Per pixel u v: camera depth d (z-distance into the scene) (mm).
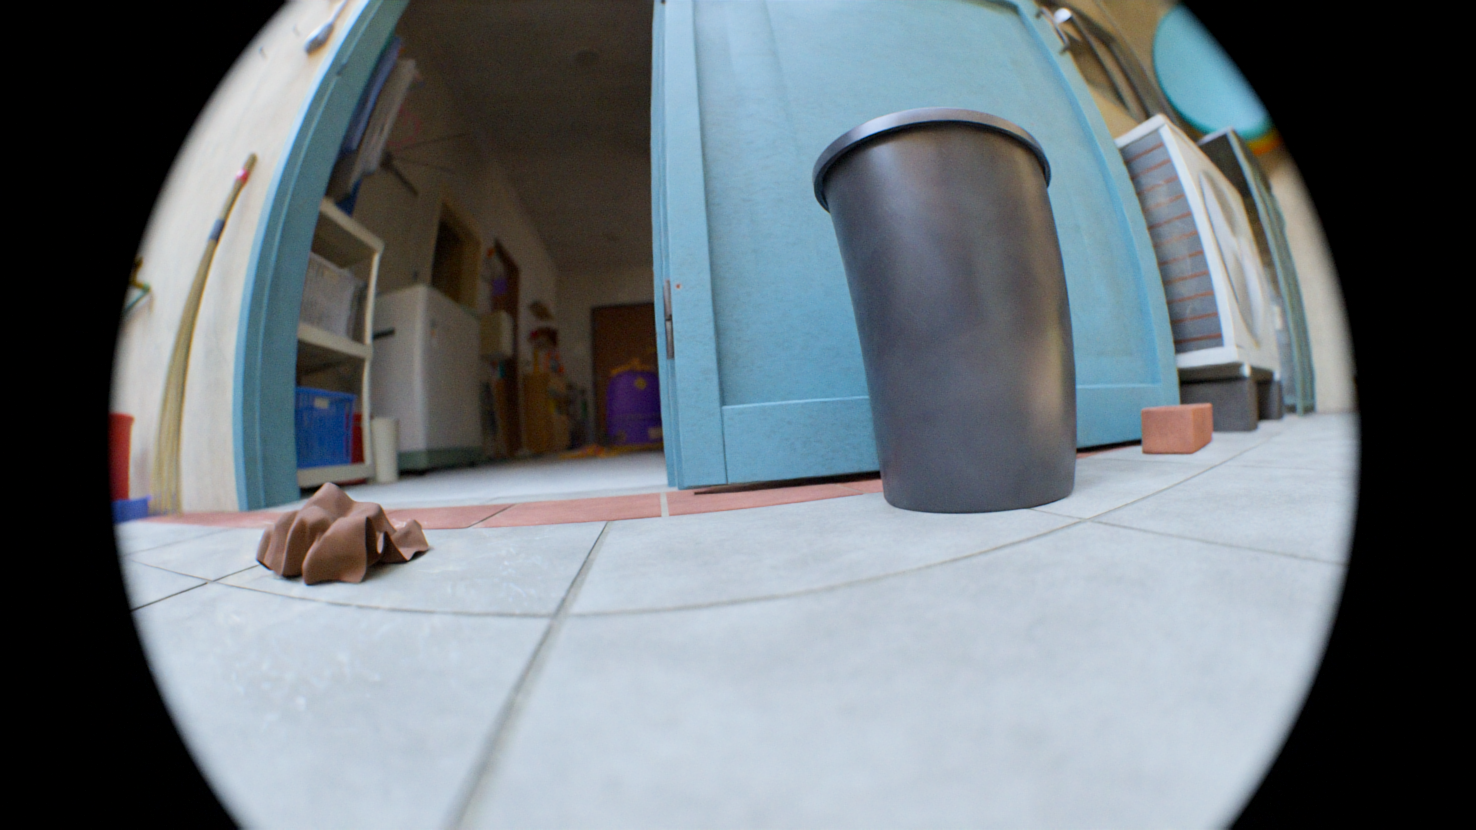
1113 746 54
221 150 405
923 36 568
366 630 141
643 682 127
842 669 126
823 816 65
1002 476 293
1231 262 448
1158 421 419
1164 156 474
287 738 55
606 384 6931
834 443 563
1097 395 553
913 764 75
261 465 551
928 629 143
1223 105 536
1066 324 291
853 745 87
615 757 88
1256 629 55
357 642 127
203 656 65
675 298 562
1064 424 291
